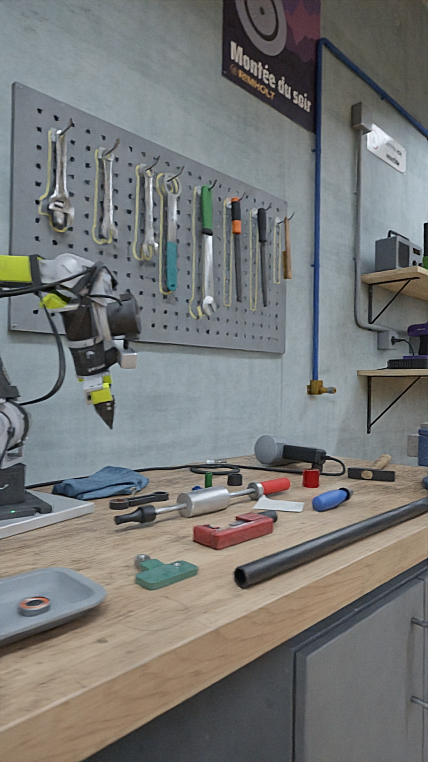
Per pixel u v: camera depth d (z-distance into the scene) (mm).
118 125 1181
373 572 645
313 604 548
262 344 1536
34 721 322
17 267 756
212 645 437
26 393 1025
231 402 1463
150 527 741
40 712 326
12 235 987
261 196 1530
